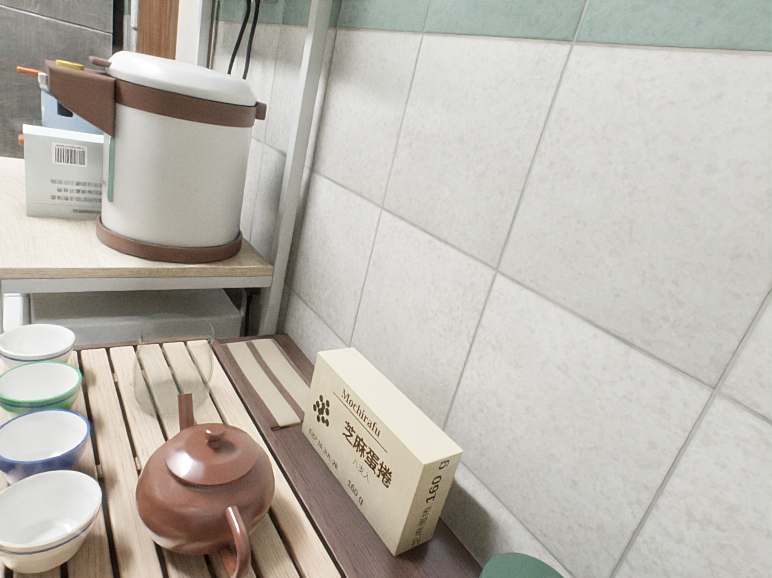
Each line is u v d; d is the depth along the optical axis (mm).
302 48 768
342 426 514
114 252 697
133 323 767
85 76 606
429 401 546
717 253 315
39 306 745
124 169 666
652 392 350
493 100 460
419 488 429
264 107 760
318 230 741
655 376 348
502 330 459
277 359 719
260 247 925
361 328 653
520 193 439
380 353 619
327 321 726
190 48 2682
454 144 503
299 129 712
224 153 694
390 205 594
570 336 402
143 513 336
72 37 1957
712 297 318
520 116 436
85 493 348
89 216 791
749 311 302
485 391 479
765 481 298
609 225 372
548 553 426
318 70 690
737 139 304
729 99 307
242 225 998
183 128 647
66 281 629
